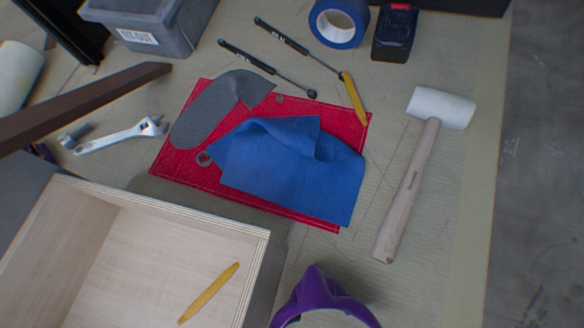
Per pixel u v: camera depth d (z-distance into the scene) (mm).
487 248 444
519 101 535
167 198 552
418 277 442
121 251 514
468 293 424
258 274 334
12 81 654
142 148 606
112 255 513
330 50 641
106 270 504
